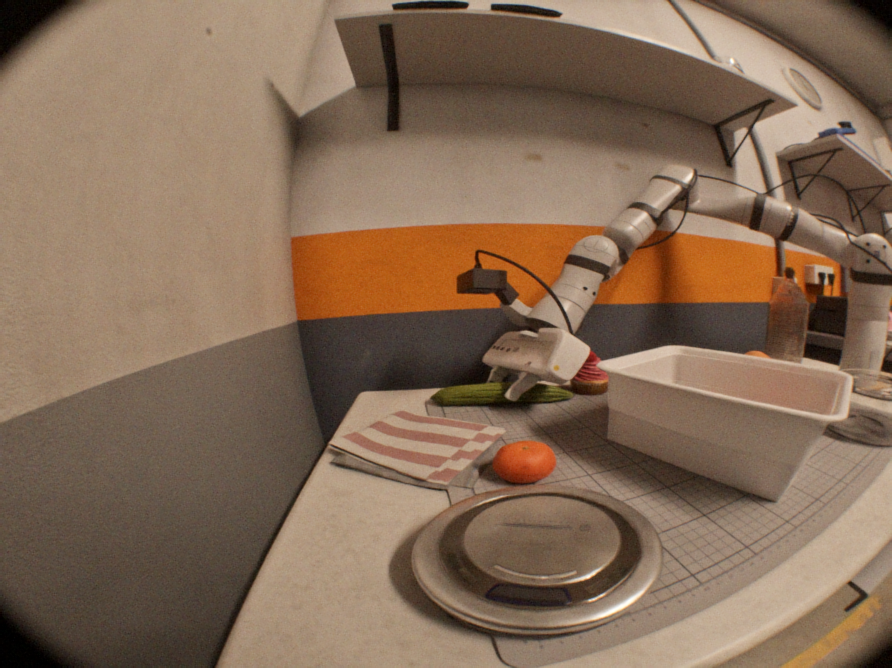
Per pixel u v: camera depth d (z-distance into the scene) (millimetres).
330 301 612
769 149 603
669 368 378
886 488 107
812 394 224
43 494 76
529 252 625
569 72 457
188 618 124
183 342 277
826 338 600
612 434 322
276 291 522
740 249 662
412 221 593
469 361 660
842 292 739
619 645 80
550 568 129
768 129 586
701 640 65
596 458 293
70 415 124
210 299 330
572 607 98
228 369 361
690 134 585
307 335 622
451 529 172
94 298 158
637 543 138
